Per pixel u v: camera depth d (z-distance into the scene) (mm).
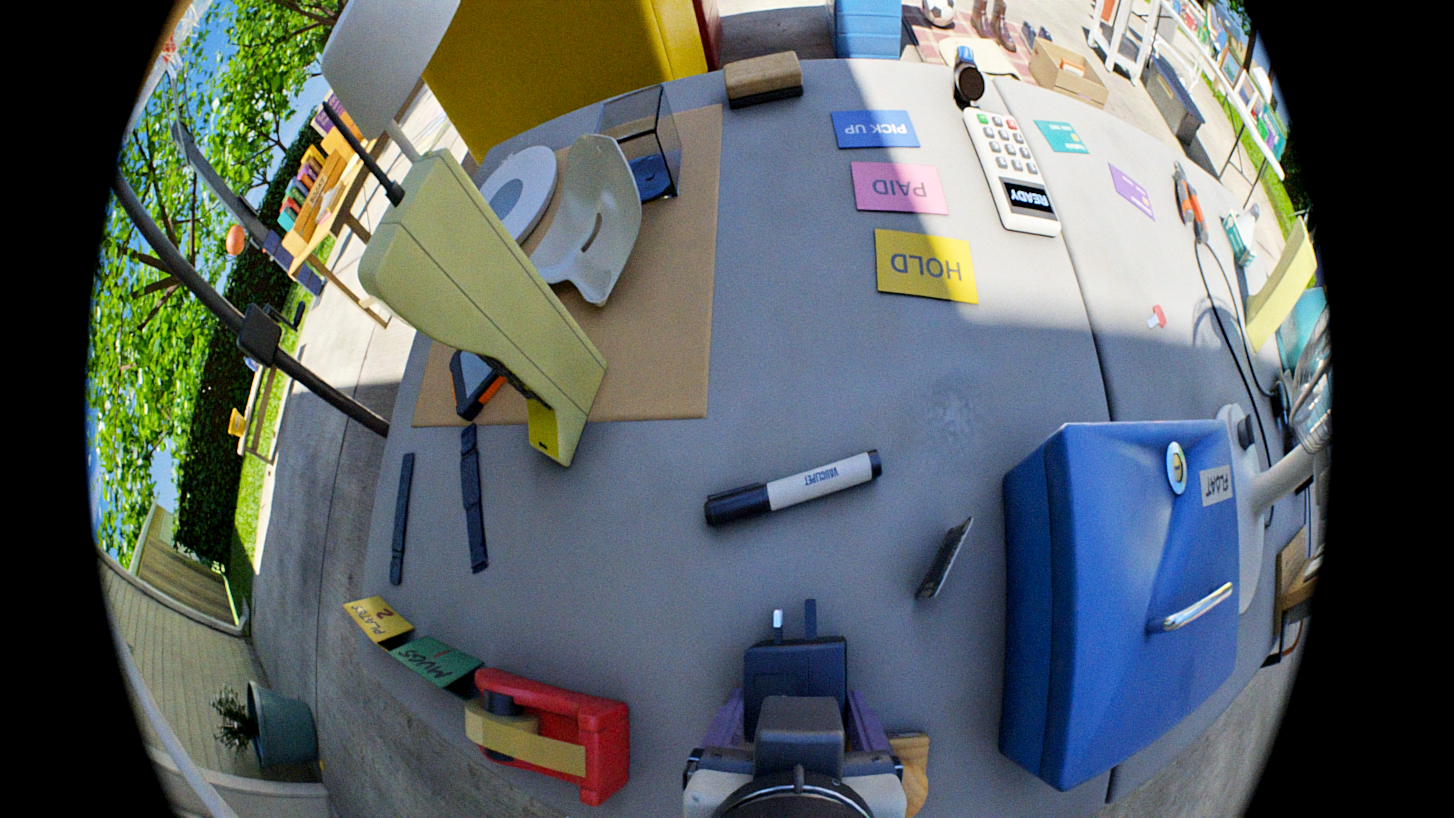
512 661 304
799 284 350
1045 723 141
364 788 984
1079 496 154
